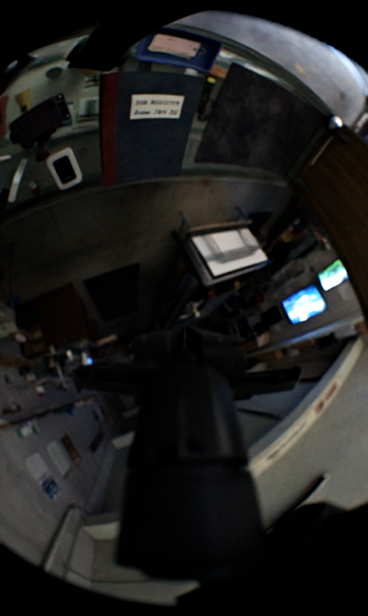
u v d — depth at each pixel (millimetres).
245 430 2395
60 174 283
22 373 1430
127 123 242
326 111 254
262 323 4967
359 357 2154
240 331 5205
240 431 73
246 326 4877
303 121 314
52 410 1519
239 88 210
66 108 140
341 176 446
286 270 3680
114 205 1439
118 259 2235
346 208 490
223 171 520
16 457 711
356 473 548
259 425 2330
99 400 4542
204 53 104
